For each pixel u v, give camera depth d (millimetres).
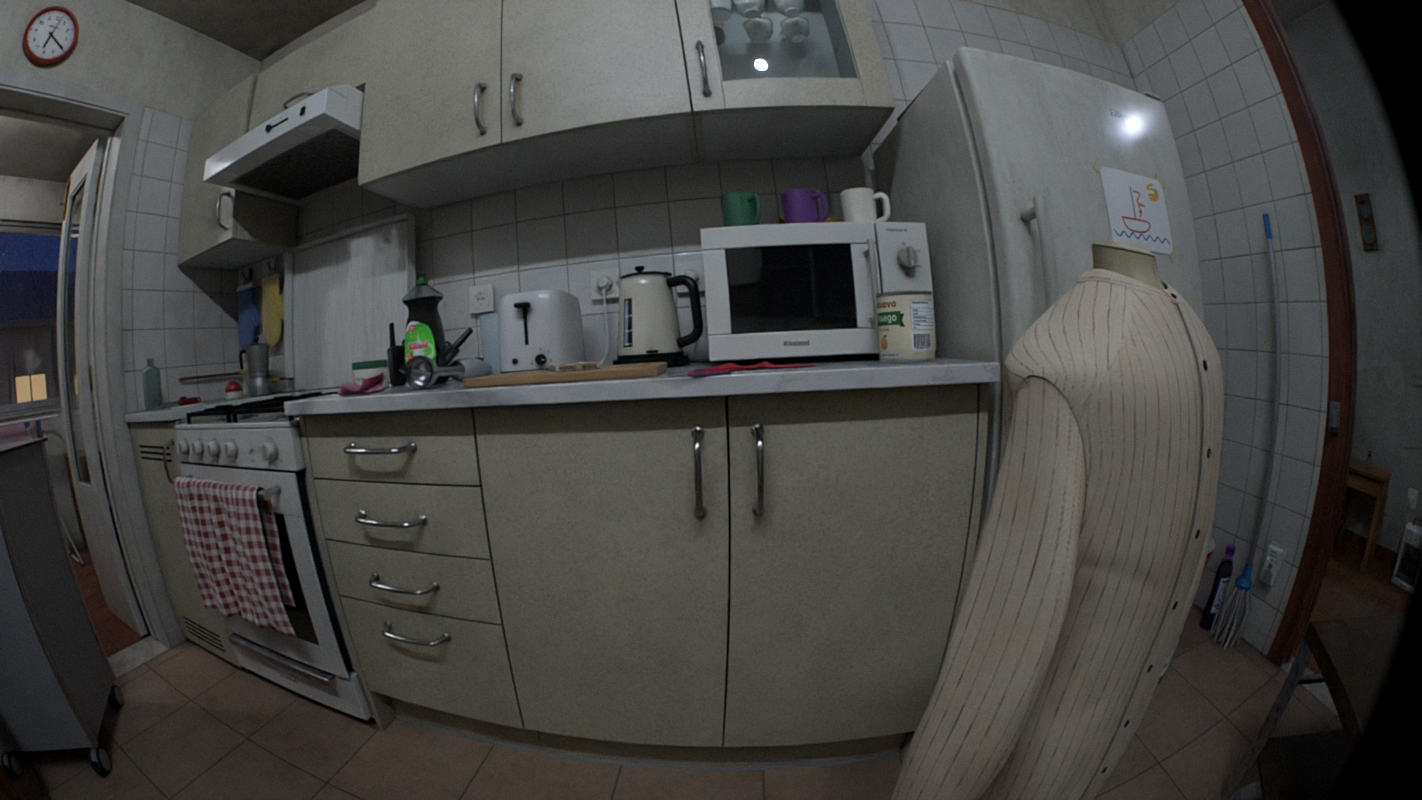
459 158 1049
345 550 928
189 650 1164
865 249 808
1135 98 415
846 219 913
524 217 1348
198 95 1259
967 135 593
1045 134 500
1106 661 180
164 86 1076
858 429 683
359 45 1079
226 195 1213
